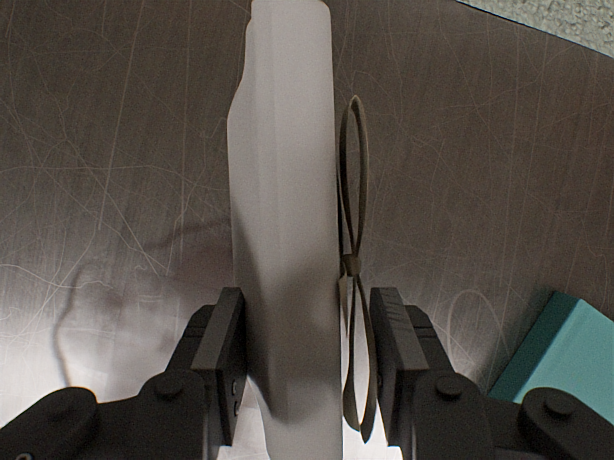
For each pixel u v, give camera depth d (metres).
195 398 0.068
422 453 0.057
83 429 0.062
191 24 0.145
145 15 0.143
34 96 0.142
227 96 0.148
